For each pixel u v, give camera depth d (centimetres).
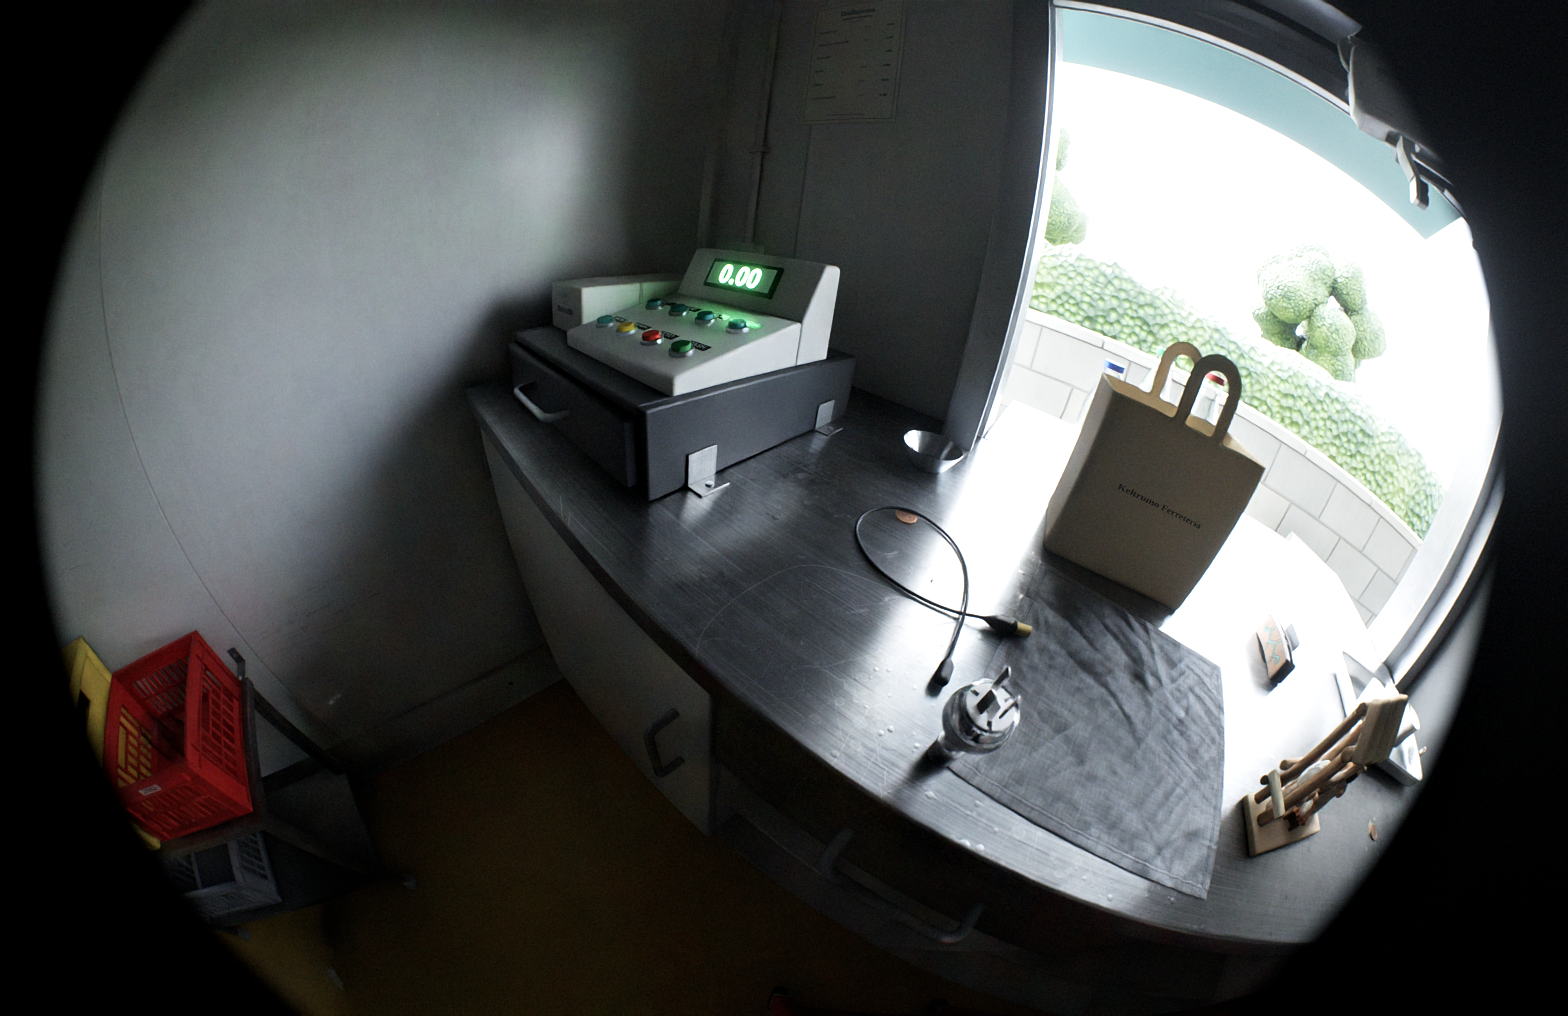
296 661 42.9
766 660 26.4
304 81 16.0
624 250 78.3
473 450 70.1
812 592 32.5
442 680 77.2
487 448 63.7
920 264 63.2
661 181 76.3
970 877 16.9
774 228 79.7
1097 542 35.4
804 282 49.4
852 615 30.7
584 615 49.2
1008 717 16.4
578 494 39.9
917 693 24.5
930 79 48.0
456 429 65.7
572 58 48.0
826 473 49.3
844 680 25.4
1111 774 16.6
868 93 55.5
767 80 64.6
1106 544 34.7
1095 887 9.8
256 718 31.0
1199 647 25.1
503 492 63.6
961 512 44.8
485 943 32.6
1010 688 24.3
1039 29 28.2
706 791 46.1
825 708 23.4
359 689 57.1
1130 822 12.8
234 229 18.9
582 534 34.9
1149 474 30.1
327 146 26.1
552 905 48.8
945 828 15.8
